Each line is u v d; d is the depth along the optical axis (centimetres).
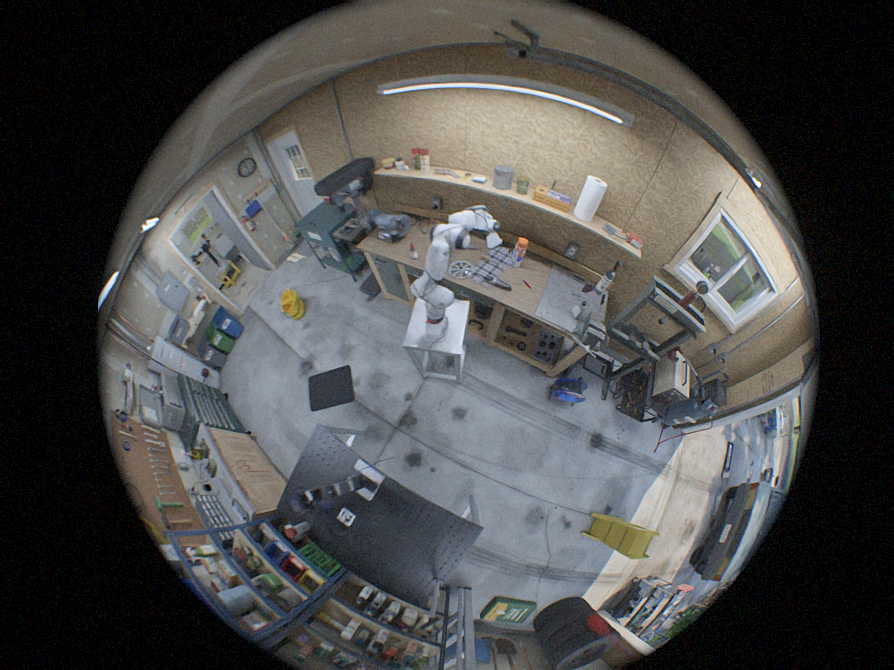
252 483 113.5
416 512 104.6
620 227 108.3
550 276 158.5
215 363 205.2
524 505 168.6
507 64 46.3
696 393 133.3
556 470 181.0
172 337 117.4
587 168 88.6
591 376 218.3
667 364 143.6
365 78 66.2
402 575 84.7
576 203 114.0
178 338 129.0
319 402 207.3
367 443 193.4
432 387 216.6
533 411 205.6
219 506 72.2
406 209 190.5
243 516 78.0
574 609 85.5
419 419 204.0
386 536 96.9
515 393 213.3
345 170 133.3
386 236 172.1
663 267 105.9
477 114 86.4
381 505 105.5
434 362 226.9
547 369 209.5
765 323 47.2
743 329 73.5
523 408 207.1
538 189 108.9
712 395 109.0
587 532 146.6
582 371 220.8
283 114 92.0
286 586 48.1
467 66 53.6
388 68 58.5
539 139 87.4
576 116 62.3
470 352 231.0
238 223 182.0
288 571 70.1
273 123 102.2
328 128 117.0
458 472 183.8
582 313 136.0
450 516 103.9
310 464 113.0
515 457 188.4
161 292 87.4
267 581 39.9
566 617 77.2
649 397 153.4
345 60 33.0
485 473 183.0
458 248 102.6
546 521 159.8
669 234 86.0
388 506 105.5
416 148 116.2
